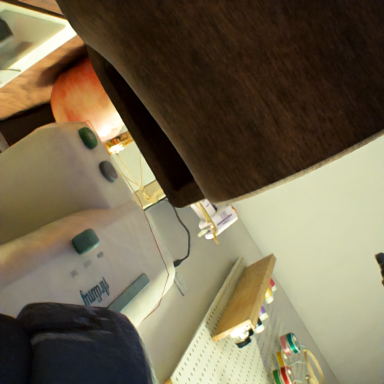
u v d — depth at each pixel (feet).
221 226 4.517
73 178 1.520
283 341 6.515
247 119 0.798
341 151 0.781
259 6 0.760
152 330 4.462
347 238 8.514
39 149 1.520
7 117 2.295
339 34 0.778
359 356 8.699
